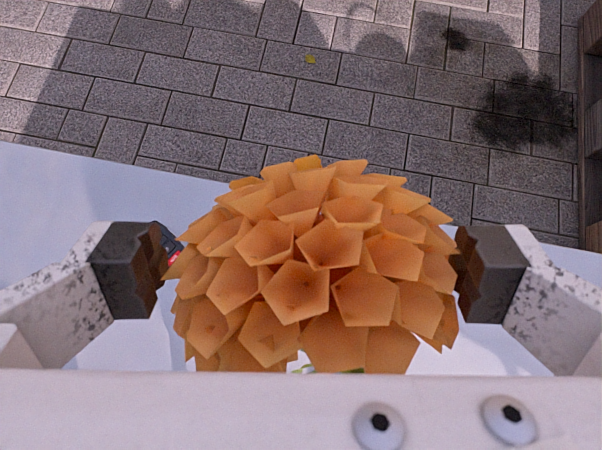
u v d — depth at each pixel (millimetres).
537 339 83
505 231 90
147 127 1065
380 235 88
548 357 82
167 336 412
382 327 94
